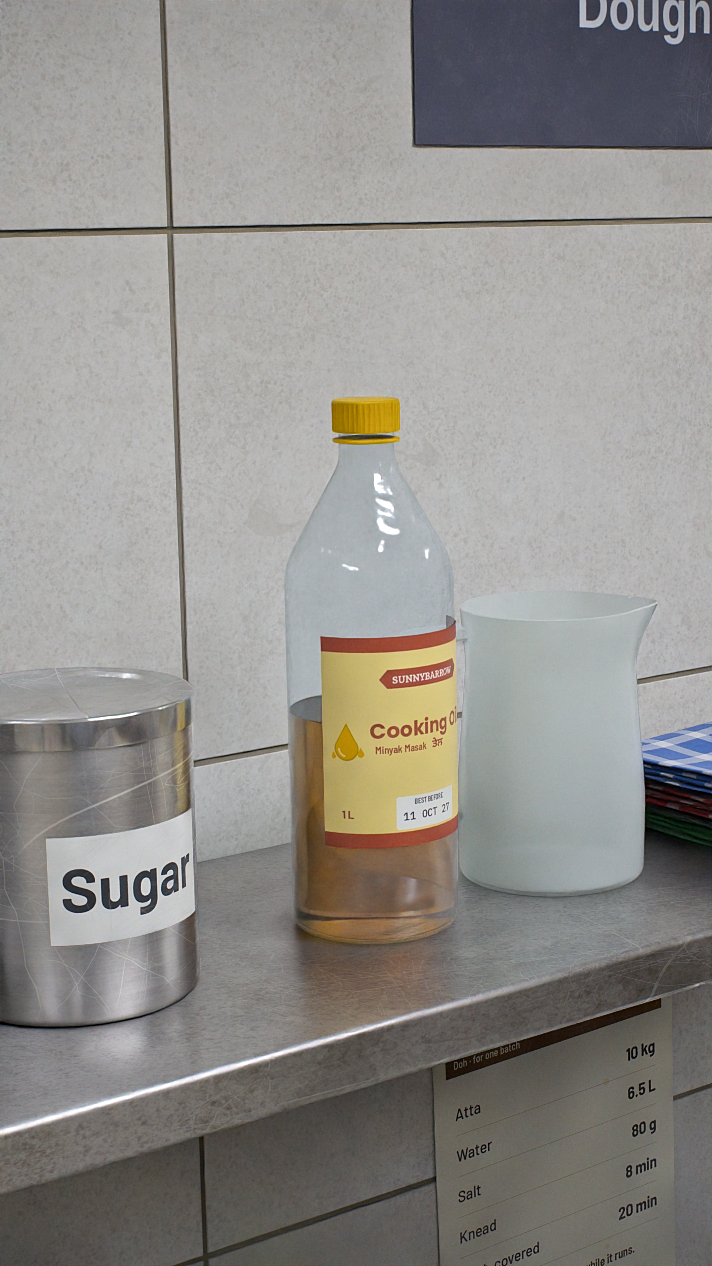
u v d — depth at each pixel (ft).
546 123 4.484
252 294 4.127
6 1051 3.247
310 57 4.135
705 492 4.903
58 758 3.256
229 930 3.788
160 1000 3.389
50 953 3.309
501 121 4.414
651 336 4.744
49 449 3.917
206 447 4.111
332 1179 4.523
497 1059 4.745
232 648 4.205
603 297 4.648
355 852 3.649
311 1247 4.511
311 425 4.246
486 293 4.459
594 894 3.949
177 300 4.033
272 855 4.237
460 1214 4.740
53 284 3.880
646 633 4.852
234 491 4.161
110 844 3.297
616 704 3.917
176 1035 3.298
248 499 4.182
